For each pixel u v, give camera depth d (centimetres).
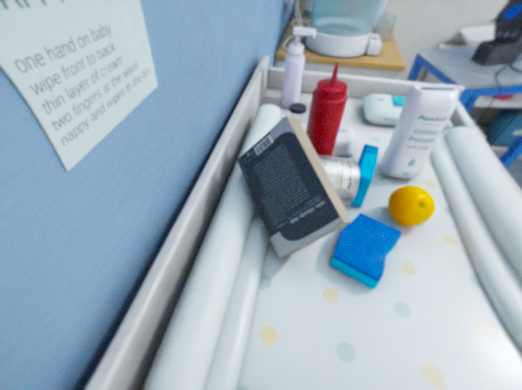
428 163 61.2
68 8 20.2
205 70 46.4
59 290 23.2
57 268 22.6
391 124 74.2
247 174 45.7
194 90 43.3
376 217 50.0
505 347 36.5
